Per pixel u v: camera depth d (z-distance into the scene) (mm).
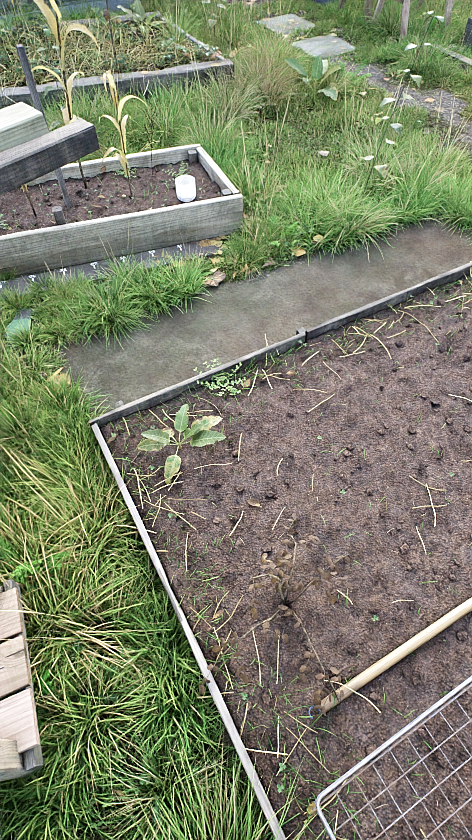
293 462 1612
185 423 1602
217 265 2388
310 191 2671
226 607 1342
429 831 1066
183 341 2085
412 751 1155
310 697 1212
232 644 1207
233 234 2500
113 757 1195
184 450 1631
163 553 1430
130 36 3648
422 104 3428
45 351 2037
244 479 1571
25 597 1367
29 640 1320
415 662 1248
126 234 2348
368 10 4257
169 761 1205
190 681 1298
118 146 2940
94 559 1507
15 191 2519
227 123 2890
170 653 1307
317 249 2460
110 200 2470
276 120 3278
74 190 2523
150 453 1628
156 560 1380
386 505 1491
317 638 1284
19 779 1137
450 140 3121
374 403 1750
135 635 1340
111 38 3283
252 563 1407
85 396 1909
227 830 1101
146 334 2111
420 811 1086
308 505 1515
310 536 1345
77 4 4377
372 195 2666
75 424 1765
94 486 1527
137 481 1574
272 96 3409
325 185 2747
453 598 1357
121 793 1171
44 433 1737
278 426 1683
